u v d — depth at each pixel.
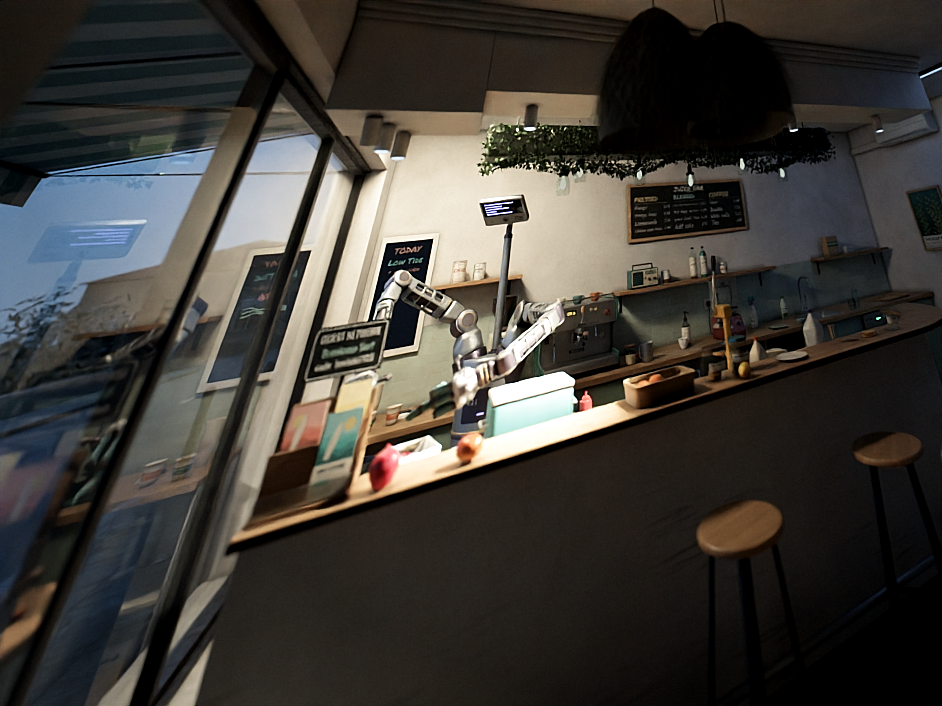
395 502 1.377
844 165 5.923
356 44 1.936
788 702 1.653
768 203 5.097
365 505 1.346
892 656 1.831
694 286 4.256
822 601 1.850
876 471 1.972
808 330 2.693
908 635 1.613
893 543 2.078
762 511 1.589
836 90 3.206
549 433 1.695
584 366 3.185
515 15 2.308
